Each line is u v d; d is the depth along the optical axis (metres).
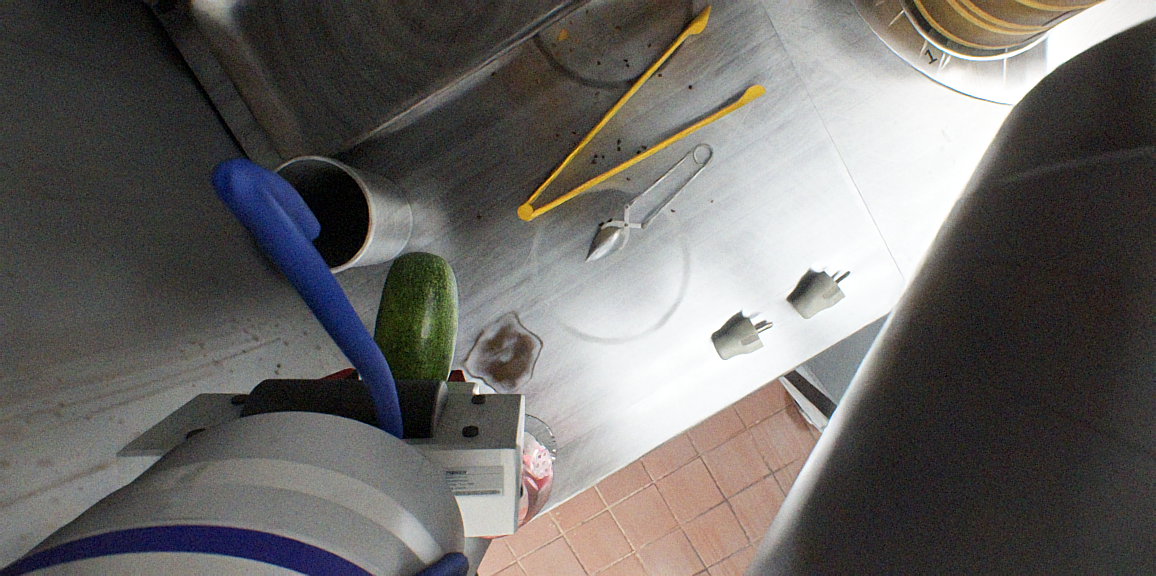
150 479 0.114
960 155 0.607
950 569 0.056
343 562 0.105
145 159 0.424
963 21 0.545
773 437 1.475
